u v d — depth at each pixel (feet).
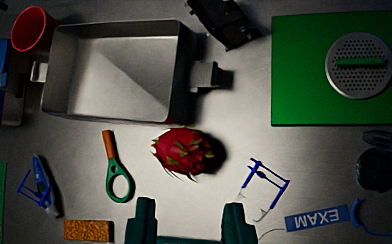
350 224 2.245
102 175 2.841
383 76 2.189
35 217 3.025
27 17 2.944
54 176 2.945
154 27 2.639
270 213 2.412
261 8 2.561
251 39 2.548
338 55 2.290
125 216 2.745
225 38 2.438
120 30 2.769
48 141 3.047
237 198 2.491
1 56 2.932
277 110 2.401
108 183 2.779
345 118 2.259
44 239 2.975
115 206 2.780
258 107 2.504
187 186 2.611
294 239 2.346
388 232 2.164
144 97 2.775
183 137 2.373
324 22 2.352
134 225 0.737
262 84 2.510
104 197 2.818
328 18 2.346
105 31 2.821
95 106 2.910
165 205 2.651
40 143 3.074
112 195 2.767
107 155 2.791
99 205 2.826
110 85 2.883
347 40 2.279
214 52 2.642
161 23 2.546
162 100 2.725
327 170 2.323
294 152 2.400
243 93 2.546
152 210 0.788
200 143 2.377
